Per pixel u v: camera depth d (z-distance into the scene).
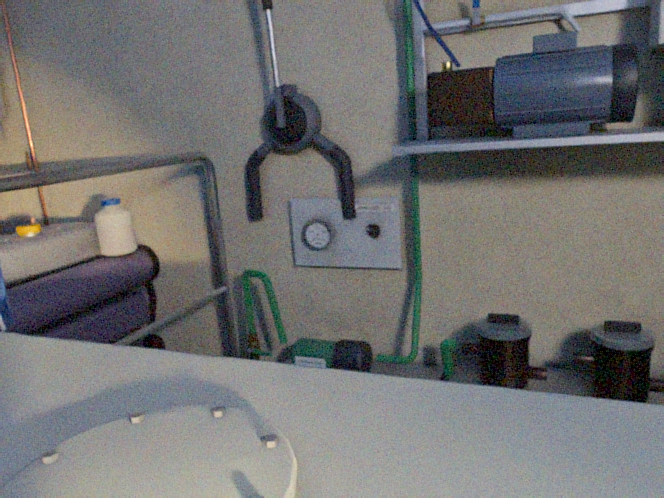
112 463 0.419
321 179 1.717
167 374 0.594
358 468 0.409
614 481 0.373
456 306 1.650
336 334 1.834
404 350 1.752
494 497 0.367
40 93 2.070
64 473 0.411
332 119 1.654
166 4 1.774
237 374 0.580
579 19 1.348
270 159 1.768
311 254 1.762
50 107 2.069
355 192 1.684
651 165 1.366
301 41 1.632
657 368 1.477
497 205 1.532
